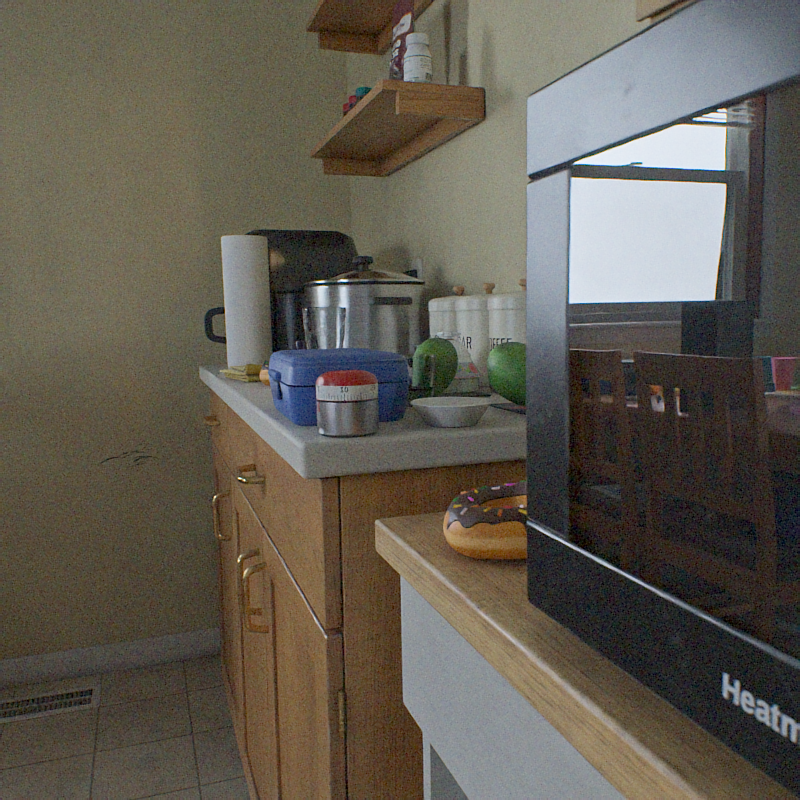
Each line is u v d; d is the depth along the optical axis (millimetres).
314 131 2317
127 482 2248
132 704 2088
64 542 2209
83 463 2203
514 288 1372
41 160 2087
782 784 262
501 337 1101
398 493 759
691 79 284
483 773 512
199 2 2175
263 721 1242
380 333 1444
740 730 279
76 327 2160
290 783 1055
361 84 2192
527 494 424
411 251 1876
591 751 351
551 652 404
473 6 1471
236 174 2256
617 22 1048
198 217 2234
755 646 270
